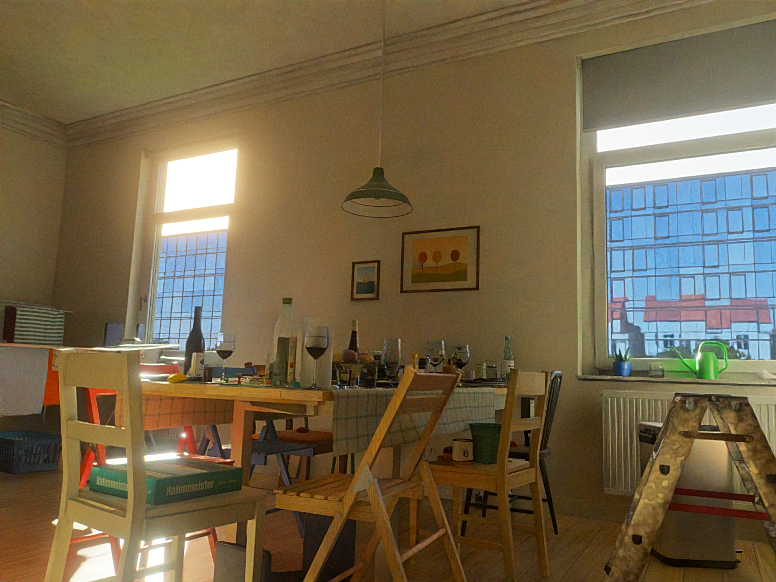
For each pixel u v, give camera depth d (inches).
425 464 79.70
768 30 136.76
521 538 119.69
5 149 234.07
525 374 93.02
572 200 151.53
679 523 105.31
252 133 207.22
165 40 181.54
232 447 100.12
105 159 244.17
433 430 80.15
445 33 169.07
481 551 109.76
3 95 222.96
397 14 164.37
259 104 206.15
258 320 194.72
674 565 104.36
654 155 147.79
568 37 157.83
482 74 168.32
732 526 105.23
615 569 80.73
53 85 213.52
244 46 183.36
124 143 239.75
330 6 161.83
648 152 148.56
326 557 66.45
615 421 135.81
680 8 144.83
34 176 243.85
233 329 199.27
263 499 68.53
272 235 196.76
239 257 202.33
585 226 154.18
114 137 241.74
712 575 100.53
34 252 242.83
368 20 167.63
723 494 90.15
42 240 245.92
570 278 149.14
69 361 65.22
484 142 165.21
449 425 93.74
